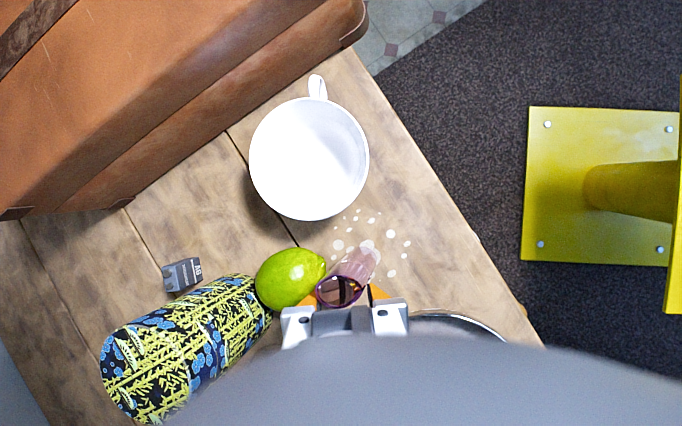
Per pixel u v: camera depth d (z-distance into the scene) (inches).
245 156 15.65
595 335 43.92
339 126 13.77
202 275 16.39
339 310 8.14
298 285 13.38
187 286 15.26
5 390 18.35
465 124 45.16
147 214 16.76
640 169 31.38
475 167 45.31
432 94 45.64
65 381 18.61
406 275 14.73
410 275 14.70
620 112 41.18
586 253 43.08
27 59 10.48
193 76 10.68
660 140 40.50
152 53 9.62
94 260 17.56
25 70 10.52
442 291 14.51
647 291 42.37
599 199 38.70
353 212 14.95
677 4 39.16
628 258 42.15
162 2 9.46
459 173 45.72
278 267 13.55
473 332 14.39
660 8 39.65
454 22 44.49
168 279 14.81
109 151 11.81
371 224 14.85
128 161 13.23
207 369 10.91
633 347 43.09
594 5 41.19
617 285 43.04
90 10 9.92
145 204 16.74
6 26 10.59
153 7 9.52
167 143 13.72
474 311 14.33
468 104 44.92
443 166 46.02
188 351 10.37
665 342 42.26
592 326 43.93
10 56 10.54
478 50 44.22
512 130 44.18
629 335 43.10
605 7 40.95
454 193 46.01
